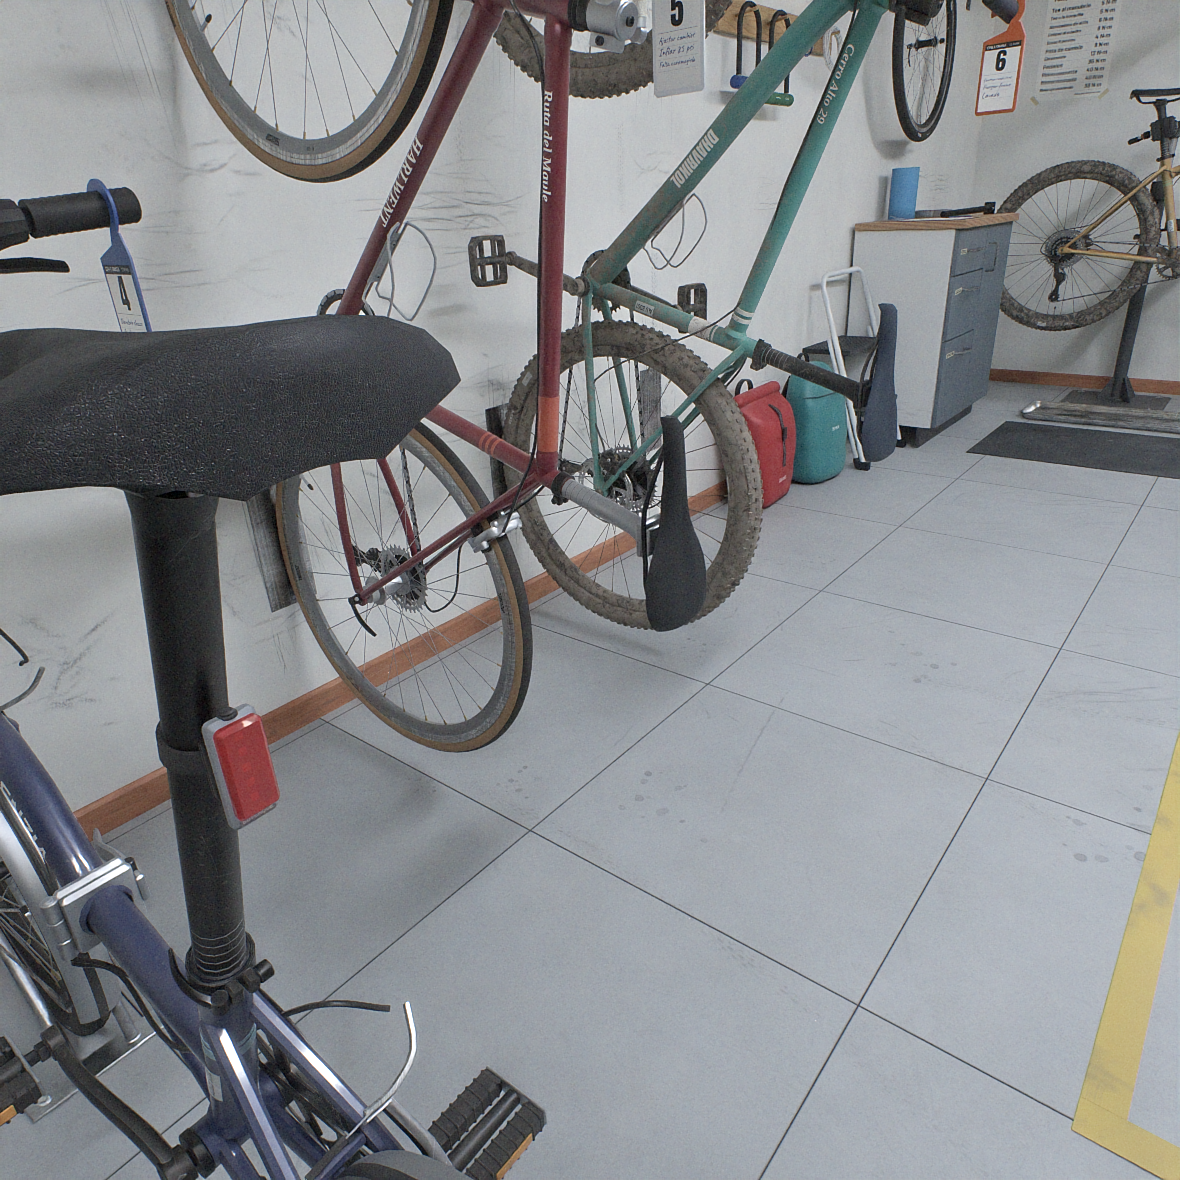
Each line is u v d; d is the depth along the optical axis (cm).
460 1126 77.7
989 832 144.0
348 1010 117.5
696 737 173.5
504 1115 78.8
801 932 126.3
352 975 122.9
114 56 128.2
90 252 131.8
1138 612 214.7
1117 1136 97.1
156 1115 104.8
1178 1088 102.0
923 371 348.1
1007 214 359.4
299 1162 98.8
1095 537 261.2
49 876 83.8
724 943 125.1
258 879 141.7
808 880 135.8
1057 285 389.3
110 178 131.6
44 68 121.8
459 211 186.4
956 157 422.6
